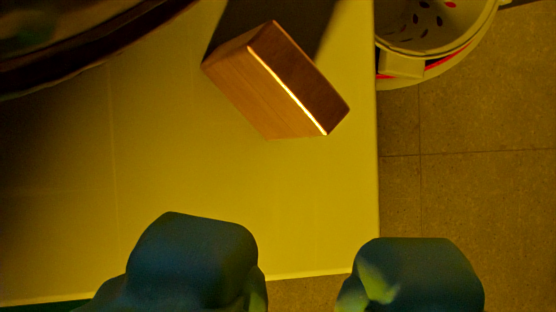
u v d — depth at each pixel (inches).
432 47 38.92
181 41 12.06
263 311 4.60
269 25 10.22
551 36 54.00
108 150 11.87
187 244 4.32
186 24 12.06
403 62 38.08
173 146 12.19
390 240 4.57
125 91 11.86
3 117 11.34
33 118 11.48
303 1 12.63
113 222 12.01
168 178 12.22
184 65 12.11
